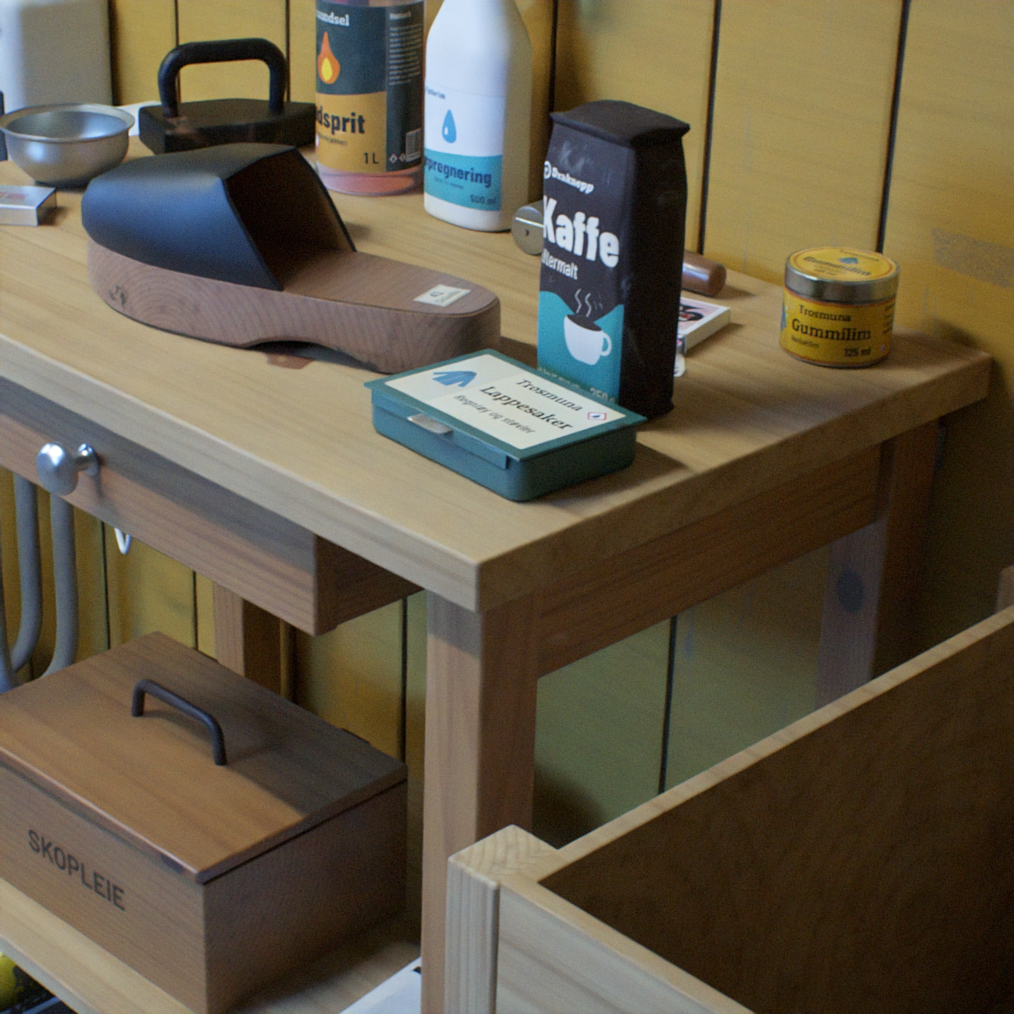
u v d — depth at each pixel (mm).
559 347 1267
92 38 1944
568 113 1221
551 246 1253
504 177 1559
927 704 1234
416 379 1239
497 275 1493
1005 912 1395
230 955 1592
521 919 1020
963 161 1366
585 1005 1004
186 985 1603
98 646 2292
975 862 1342
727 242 1522
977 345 1398
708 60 1490
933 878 1309
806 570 1555
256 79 1842
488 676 1164
